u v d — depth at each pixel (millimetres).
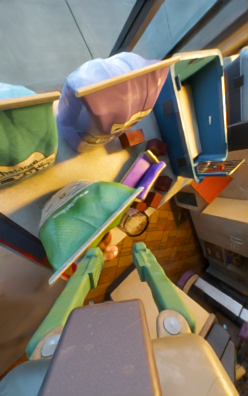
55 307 85
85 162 397
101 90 155
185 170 560
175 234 2057
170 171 634
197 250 2681
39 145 150
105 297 1480
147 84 194
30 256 391
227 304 1907
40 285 399
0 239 345
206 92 543
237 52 966
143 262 125
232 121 709
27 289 381
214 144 656
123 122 207
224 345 815
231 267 2405
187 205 1696
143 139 442
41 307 415
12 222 661
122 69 171
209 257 2720
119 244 1433
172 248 2095
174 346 51
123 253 1496
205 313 957
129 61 178
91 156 403
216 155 682
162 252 1954
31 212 345
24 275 368
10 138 125
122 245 1461
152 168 475
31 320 406
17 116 121
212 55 434
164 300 84
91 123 183
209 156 705
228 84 622
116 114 189
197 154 682
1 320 359
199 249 2729
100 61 163
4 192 306
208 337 868
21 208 331
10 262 343
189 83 552
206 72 504
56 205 231
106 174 445
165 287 94
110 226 214
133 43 455
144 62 186
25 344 411
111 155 441
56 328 70
